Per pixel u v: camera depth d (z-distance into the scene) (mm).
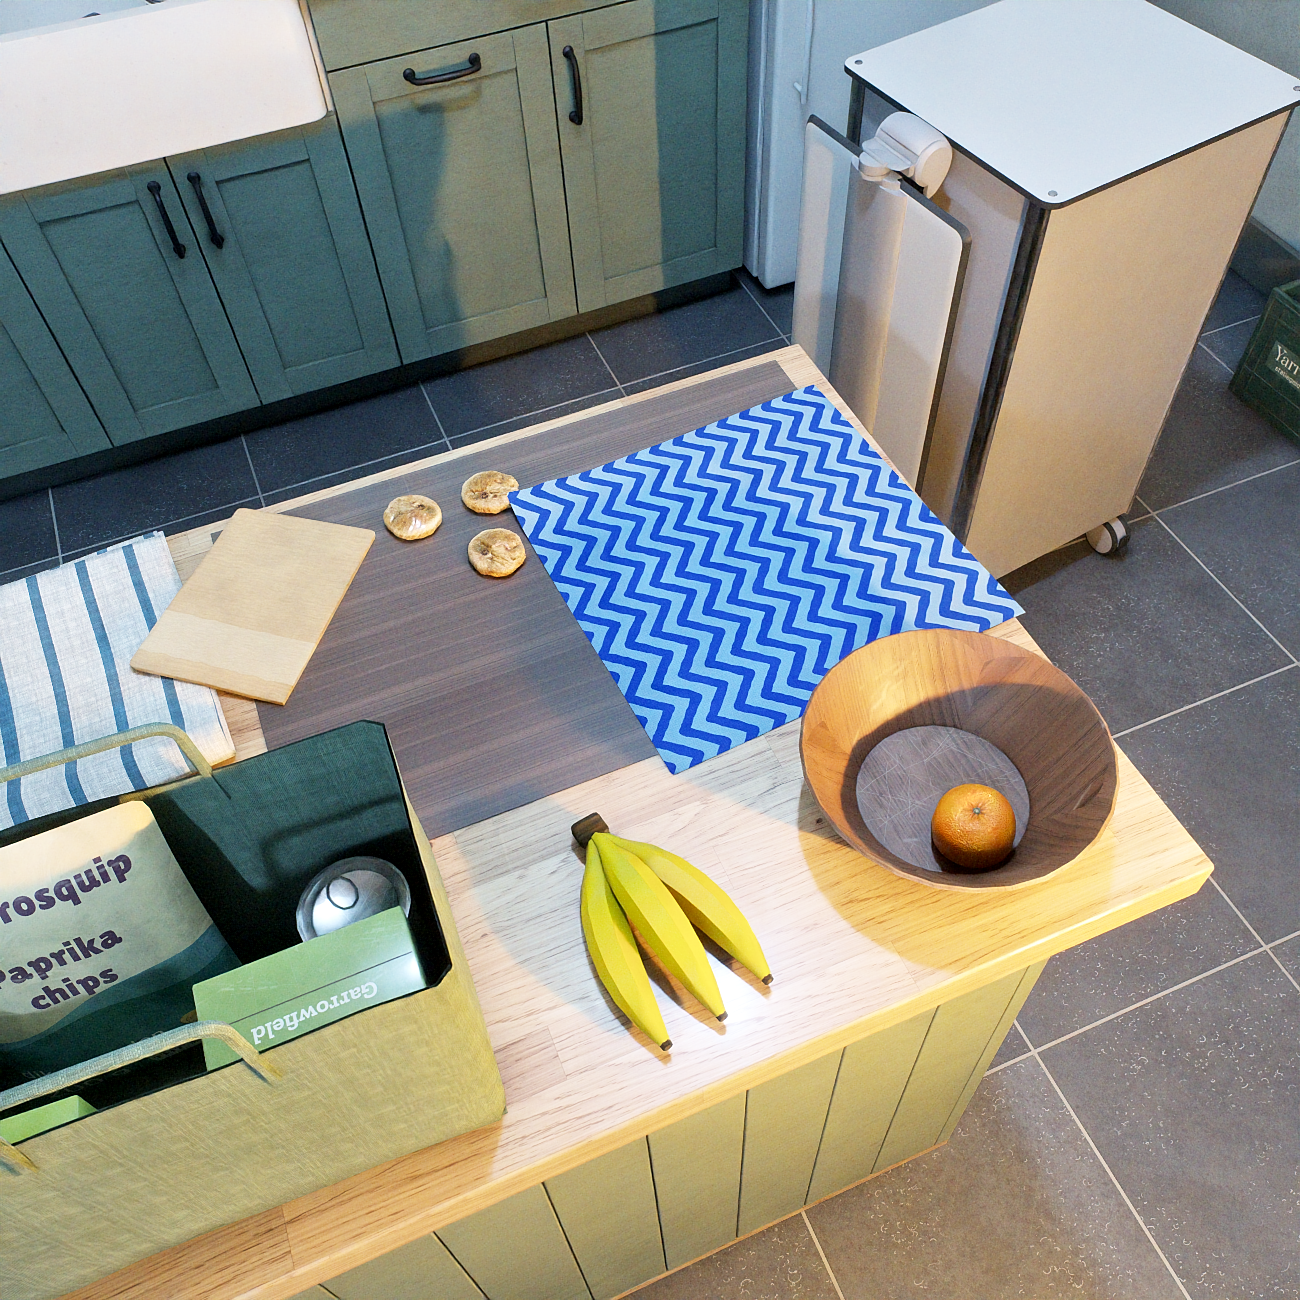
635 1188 1106
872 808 947
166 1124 633
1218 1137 1629
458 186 2289
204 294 2243
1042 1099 1667
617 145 2356
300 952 699
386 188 2228
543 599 1101
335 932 705
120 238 2117
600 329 2740
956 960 876
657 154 2405
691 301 2788
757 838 943
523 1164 803
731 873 925
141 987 751
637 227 2513
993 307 1642
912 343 1668
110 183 2035
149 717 1031
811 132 1663
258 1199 766
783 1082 1038
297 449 2537
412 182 2247
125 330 2245
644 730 1008
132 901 718
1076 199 1465
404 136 2177
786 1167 1289
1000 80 1631
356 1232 782
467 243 2386
